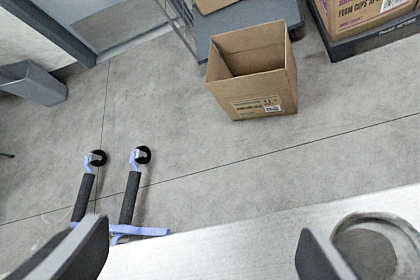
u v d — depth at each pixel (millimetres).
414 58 1334
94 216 94
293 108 1392
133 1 1939
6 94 2535
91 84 2218
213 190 1453
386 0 1191
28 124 2306
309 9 1691
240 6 1689
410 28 1402
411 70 1316
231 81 1199
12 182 2074
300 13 1419
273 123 1477
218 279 384
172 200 1521
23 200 1960
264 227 388
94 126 2003
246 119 1545
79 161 1918
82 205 1606
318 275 94
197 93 1759
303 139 1381
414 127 1214
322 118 1387
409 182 1139
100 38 2183
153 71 1996
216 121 1620
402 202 339
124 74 2108
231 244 396
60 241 85
